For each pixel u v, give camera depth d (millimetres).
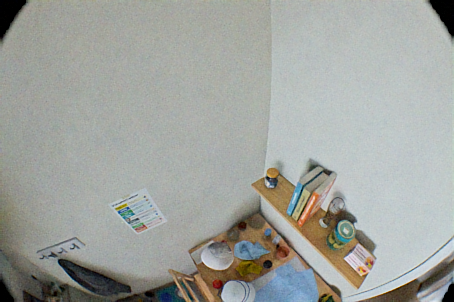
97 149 442
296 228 637
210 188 873
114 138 465
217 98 612
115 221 626
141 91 443
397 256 296
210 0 363
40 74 180
